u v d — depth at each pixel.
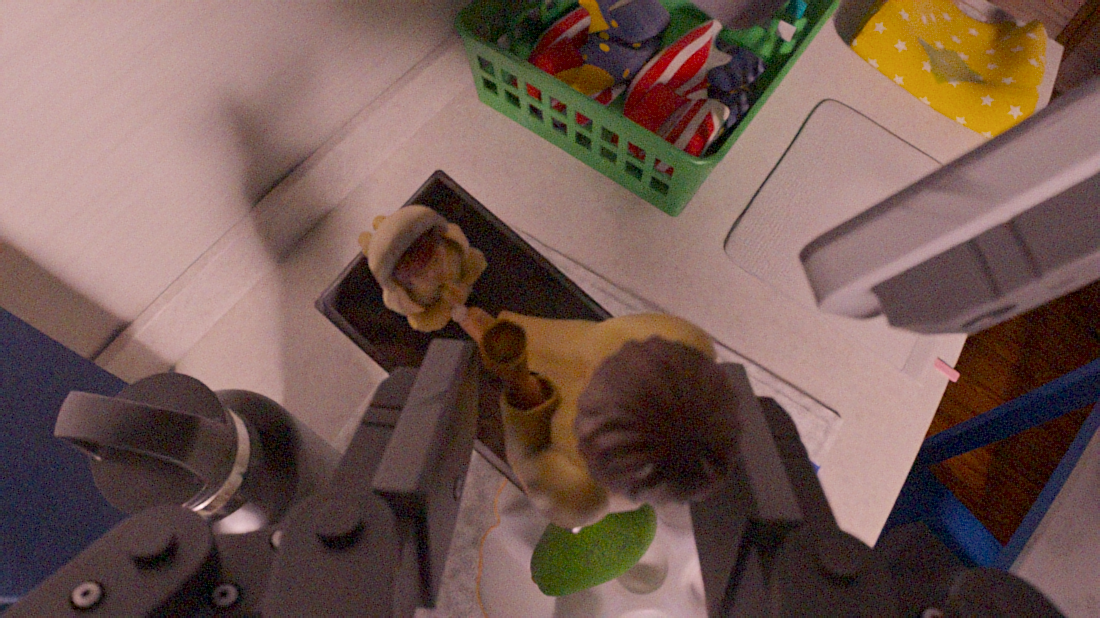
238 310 0.497
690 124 0.535
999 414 0.885
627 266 0.527
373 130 0.524
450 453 0.085
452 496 0.089
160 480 0.195
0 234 0.304
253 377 0.474
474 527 0.429
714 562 0.081
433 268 0.127
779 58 0.629
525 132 0.584
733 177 0.571
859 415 0.477
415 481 0.072
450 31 0.552
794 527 0.070
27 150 0.293
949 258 0.059
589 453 0.058
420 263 0.123
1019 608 0.055
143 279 0.415
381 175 0.558
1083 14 1.549
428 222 0.121
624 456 0.055
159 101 0.348
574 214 0.547
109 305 0.401
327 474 0.279
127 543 0.057
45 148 0.302
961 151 0.599
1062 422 1.413
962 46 0.643
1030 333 1.517
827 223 0.551
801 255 0.069
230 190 0.441
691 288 0.520
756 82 0.619
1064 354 1.494
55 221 0.331
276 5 0.380
